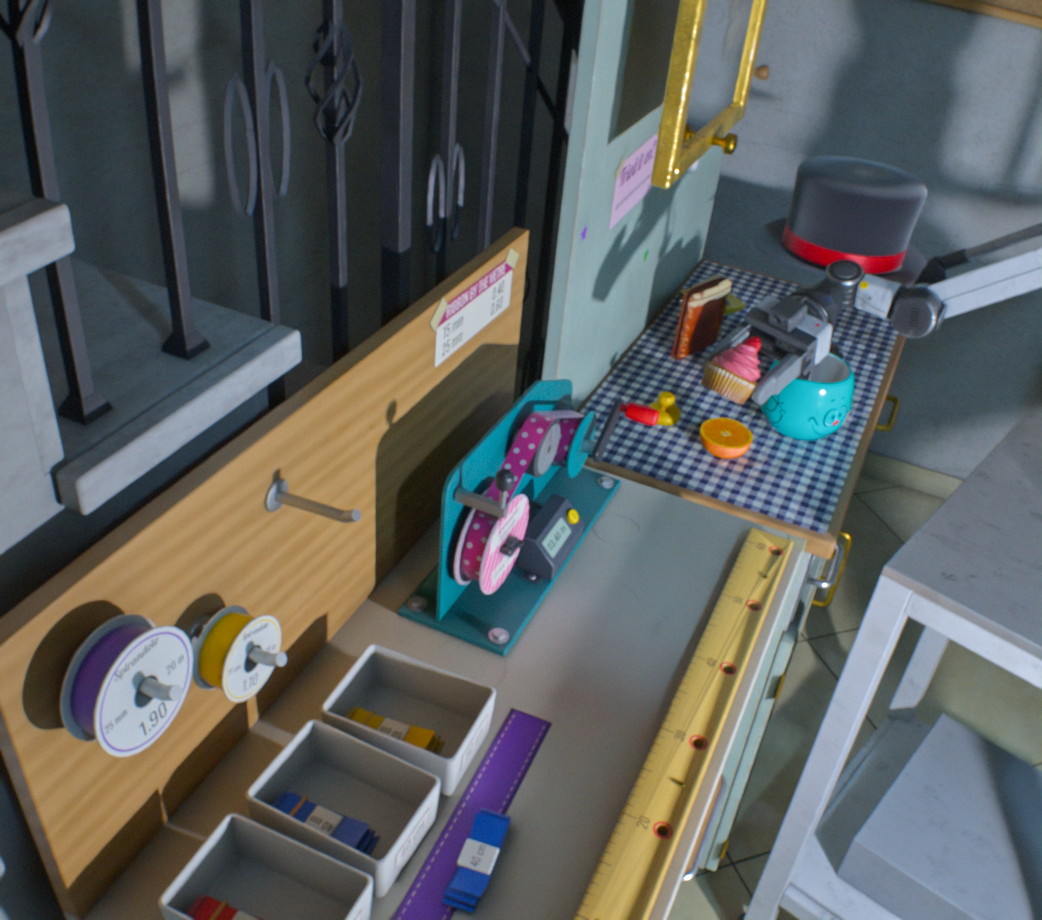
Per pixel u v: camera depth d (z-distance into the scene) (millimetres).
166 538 692
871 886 1563
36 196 602
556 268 1250
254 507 782
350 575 982
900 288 1272
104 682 602
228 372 757
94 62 1732
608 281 1412
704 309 1591
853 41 2345
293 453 810
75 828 697
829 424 1415
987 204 2412
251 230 2301
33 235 543
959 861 1529
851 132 2452
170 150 685
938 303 1250
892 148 2433
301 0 2198
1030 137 2297
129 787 746
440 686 914
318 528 890
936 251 2516
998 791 1643
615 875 799
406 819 835
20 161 1658
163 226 713
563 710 946
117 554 650
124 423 697
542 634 1021
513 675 974
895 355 1709
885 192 1562
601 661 1000
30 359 599
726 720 957
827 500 1356
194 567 734
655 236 1571
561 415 1072
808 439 1450
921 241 2518
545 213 1396
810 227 1619
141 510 684
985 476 1389
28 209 548
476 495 925
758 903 1634
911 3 2253
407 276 1048
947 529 1283
